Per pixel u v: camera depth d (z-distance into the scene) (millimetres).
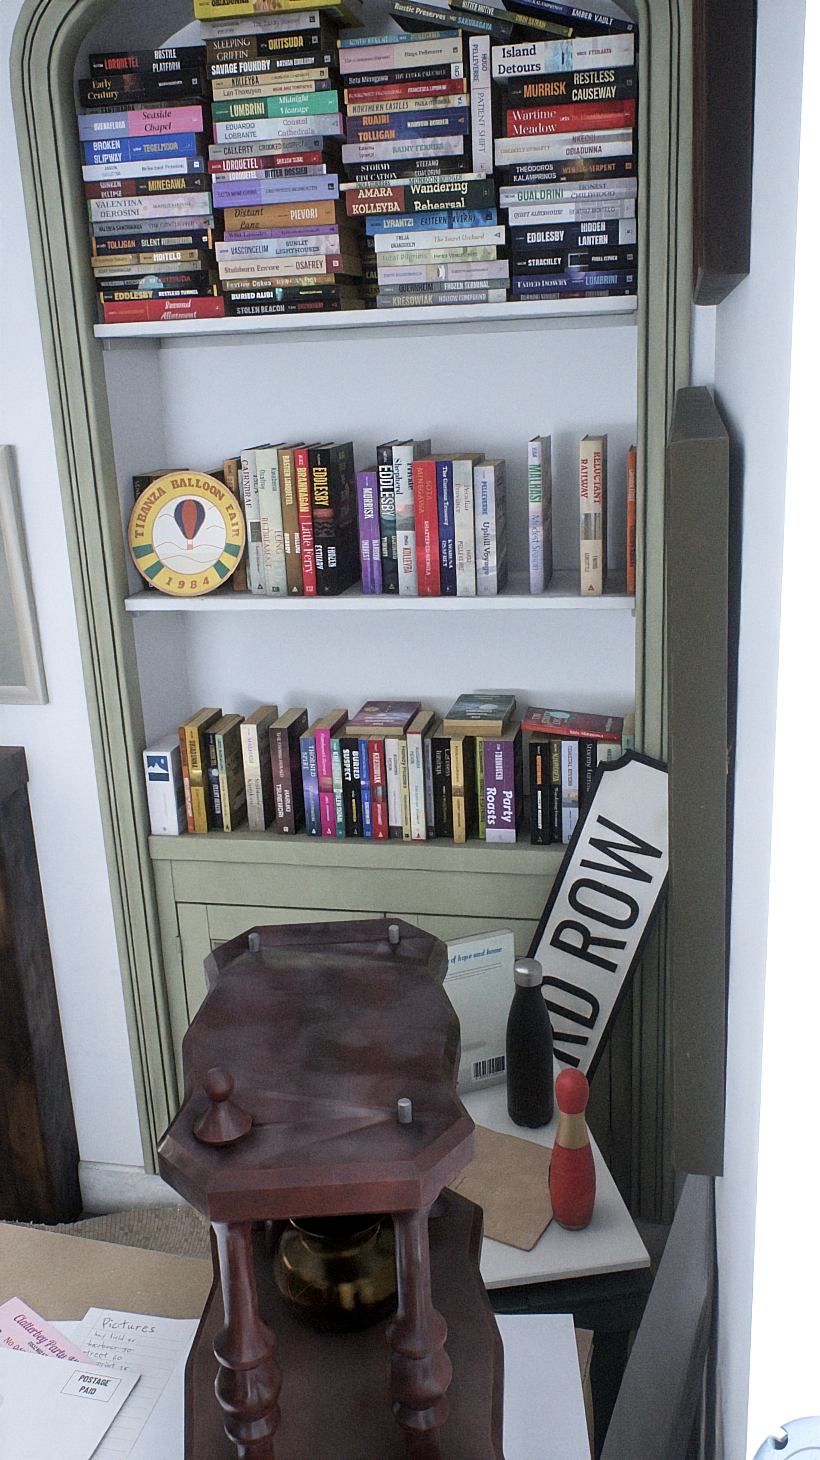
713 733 993
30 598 2318
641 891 2197
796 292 537
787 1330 690
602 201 1964
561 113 1954
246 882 2433
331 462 2200
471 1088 1986
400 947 960
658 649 2107
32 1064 2501
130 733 2365
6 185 2121
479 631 2489
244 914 2455
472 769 2397
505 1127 1892
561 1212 1654
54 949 2560
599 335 2280
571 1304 1600
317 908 2427
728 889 1105
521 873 2299
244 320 2122
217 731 2408
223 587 2394
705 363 1976
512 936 1940
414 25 2008
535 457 2123
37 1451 991
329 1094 773
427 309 2055
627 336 2271
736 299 1157
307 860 2381
